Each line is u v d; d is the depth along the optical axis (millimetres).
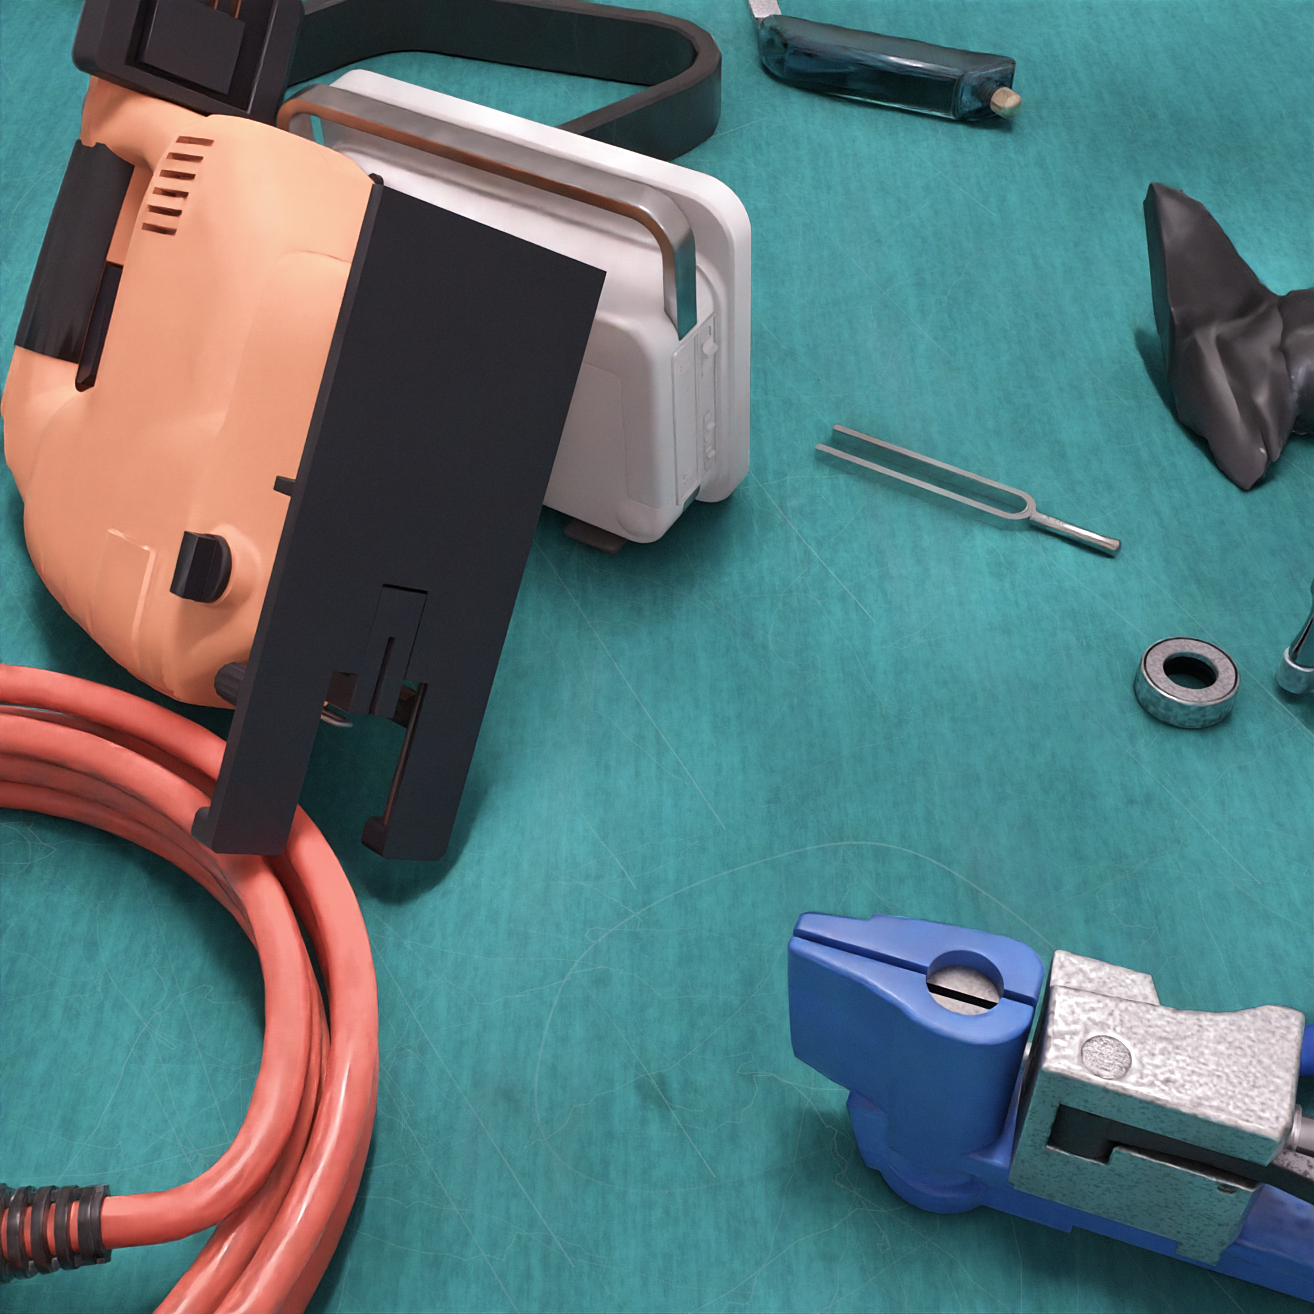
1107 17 884
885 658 558
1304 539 597
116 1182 430
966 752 529
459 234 434
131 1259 416
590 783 521
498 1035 459
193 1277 387
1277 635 564
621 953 477
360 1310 406
